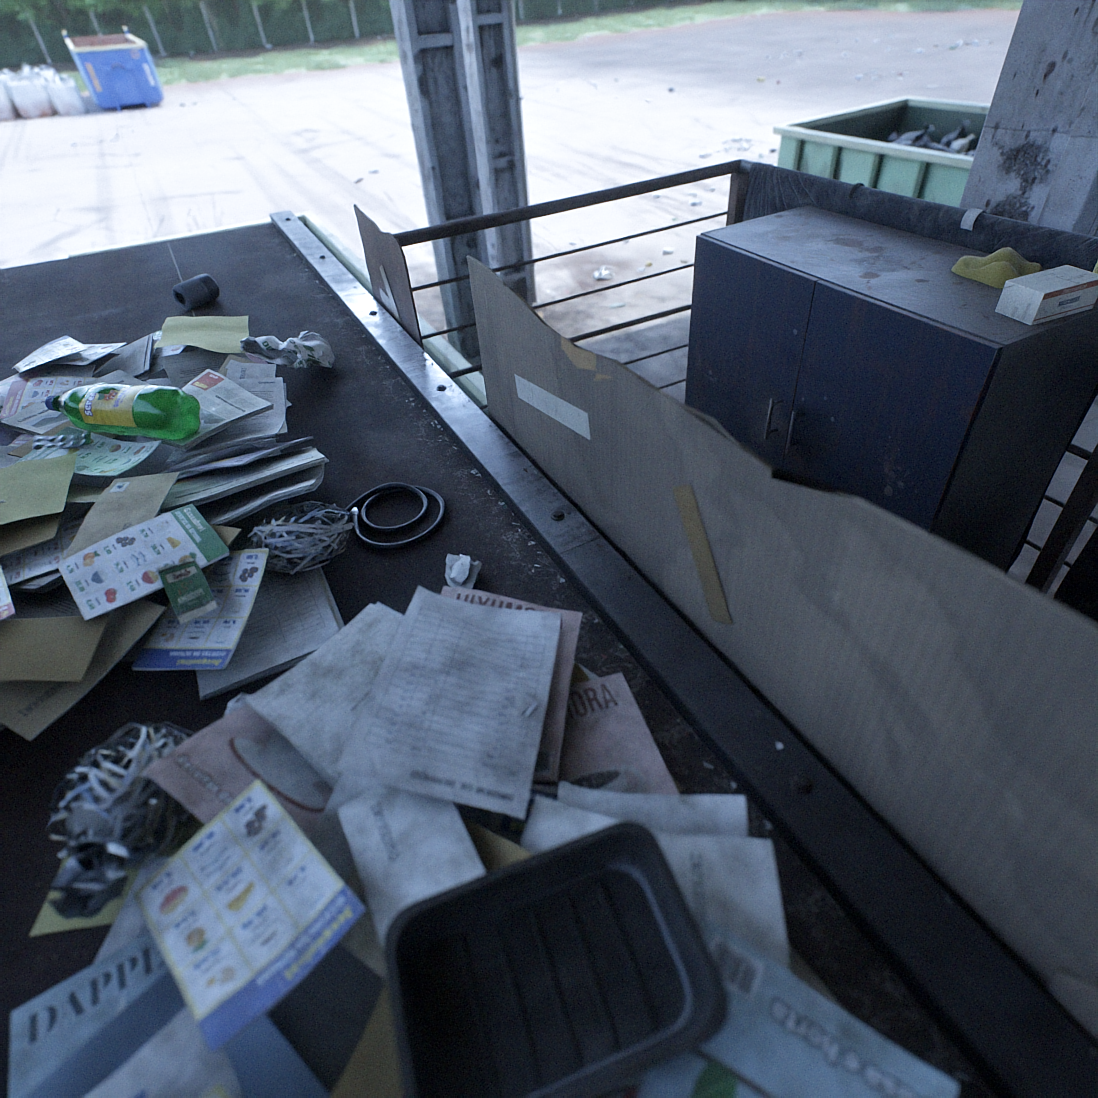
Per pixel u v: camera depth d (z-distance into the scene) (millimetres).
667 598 1109
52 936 797
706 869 687
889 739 753
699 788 876
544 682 896
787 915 758
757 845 703
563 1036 589
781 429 2174
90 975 741
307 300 2305
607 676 955
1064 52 1856
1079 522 1970
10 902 830
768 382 2153
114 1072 658
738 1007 596
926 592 636
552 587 1174
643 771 859
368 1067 632
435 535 1304
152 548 1122
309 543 1175
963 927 709
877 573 681
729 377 2313
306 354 1789
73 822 800
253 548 1166
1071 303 1559
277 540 1163
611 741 888
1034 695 576
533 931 646
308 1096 654
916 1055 662
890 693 726
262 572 1117
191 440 1368
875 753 783
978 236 1937
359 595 1190
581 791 794
